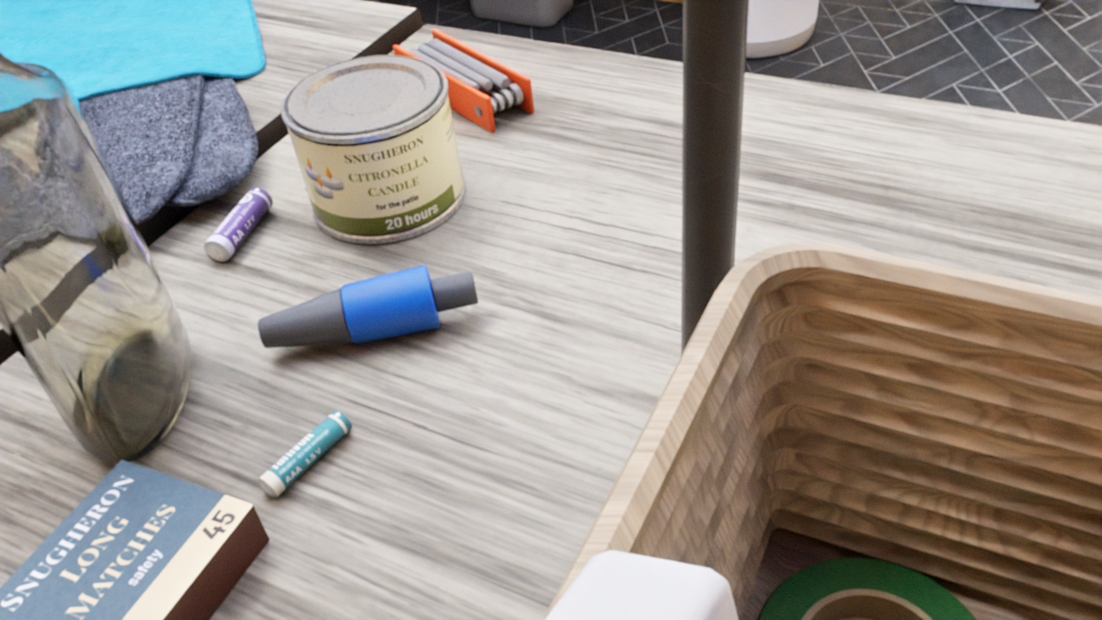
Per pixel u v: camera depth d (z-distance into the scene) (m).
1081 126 0.557
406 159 0.498
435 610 0.355
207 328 0.485
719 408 0.230
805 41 2.530
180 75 0.646
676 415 0.210
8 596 0.347
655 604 0.159
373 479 0.403
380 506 0.392
